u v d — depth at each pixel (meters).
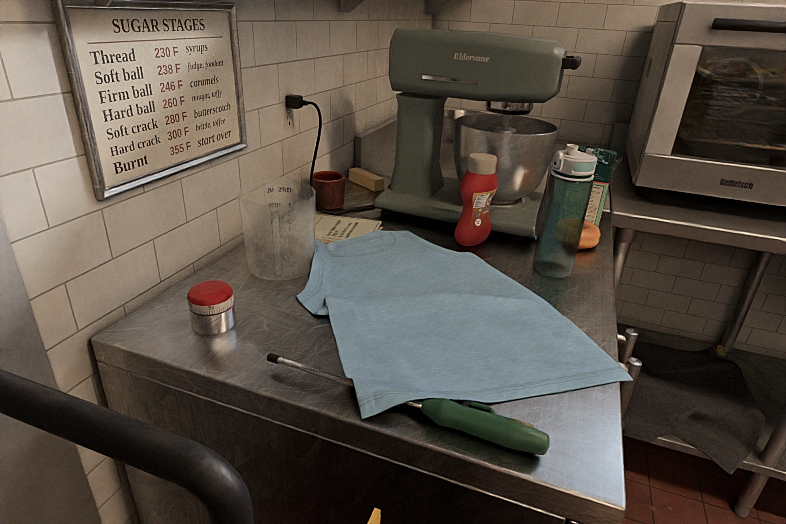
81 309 0.682
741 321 1.841
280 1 0.963
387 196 1.148
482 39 0.972
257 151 0.990
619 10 1.650
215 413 0.661
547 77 0.959
